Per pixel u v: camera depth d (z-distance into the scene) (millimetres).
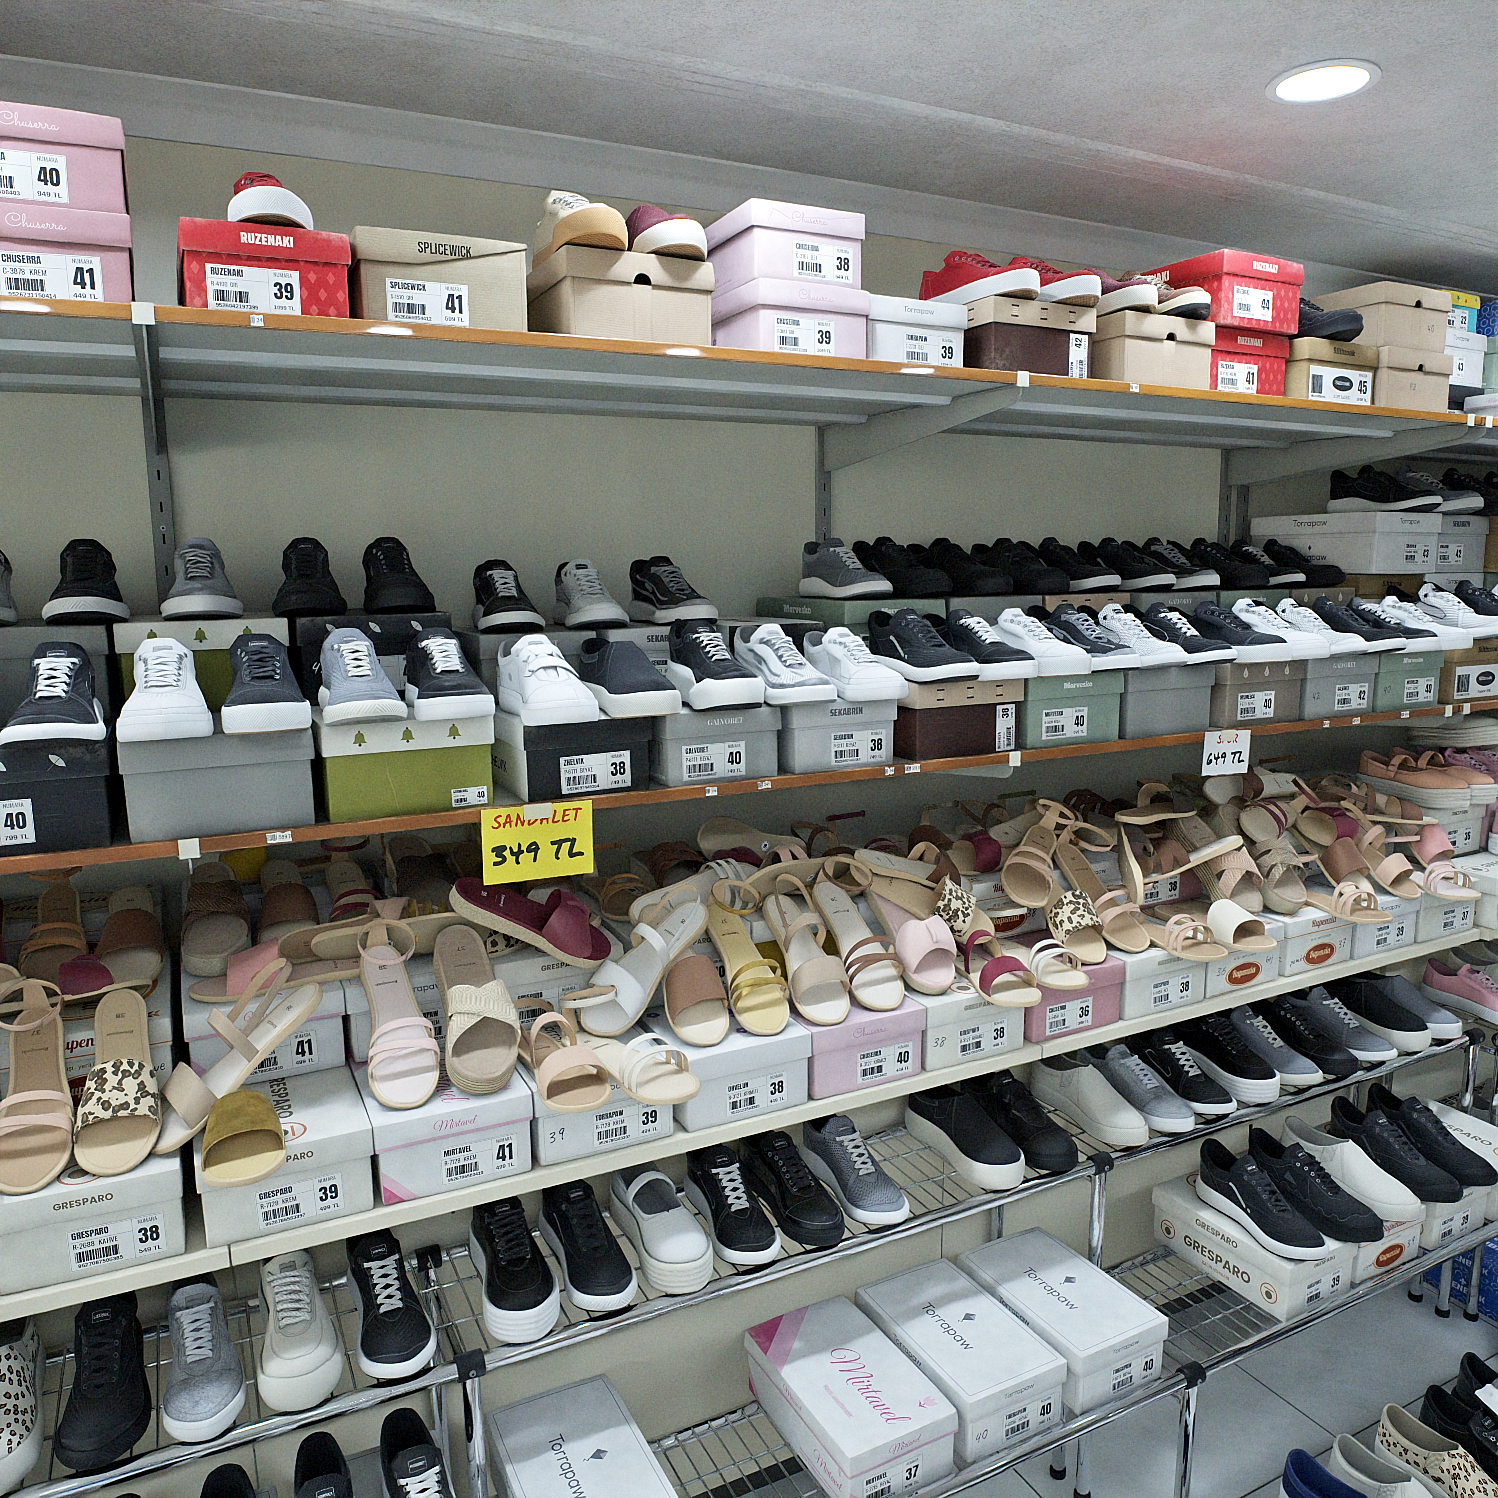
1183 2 1482
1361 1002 2396
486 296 1434
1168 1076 2136
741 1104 1615
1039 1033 1863
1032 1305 1804
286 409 1861
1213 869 2138
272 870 1810
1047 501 2600
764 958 1828
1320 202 2288
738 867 1847
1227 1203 2034
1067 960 1885
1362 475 2669
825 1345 1720
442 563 2009
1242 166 2112
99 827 1294
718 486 2228
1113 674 1965
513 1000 1646
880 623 1959
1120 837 2097
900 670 1847
